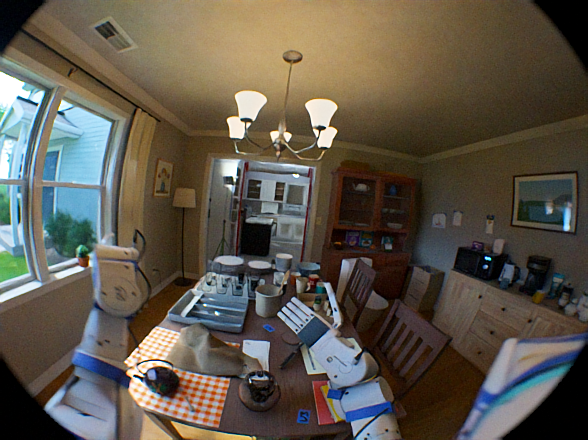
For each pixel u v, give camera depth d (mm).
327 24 669
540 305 486
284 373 548
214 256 3460
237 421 290
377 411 159
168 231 2419
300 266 1759
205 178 2664
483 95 827
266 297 955
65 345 518
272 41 847
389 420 135
